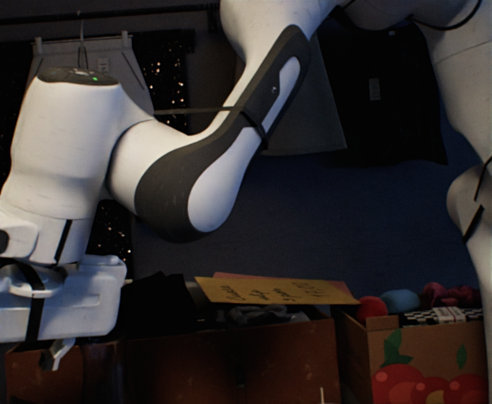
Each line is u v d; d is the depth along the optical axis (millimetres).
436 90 2161
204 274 2245
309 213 2258
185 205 497
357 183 2264
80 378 890
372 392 913
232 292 1089
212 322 1124
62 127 483
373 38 2163
